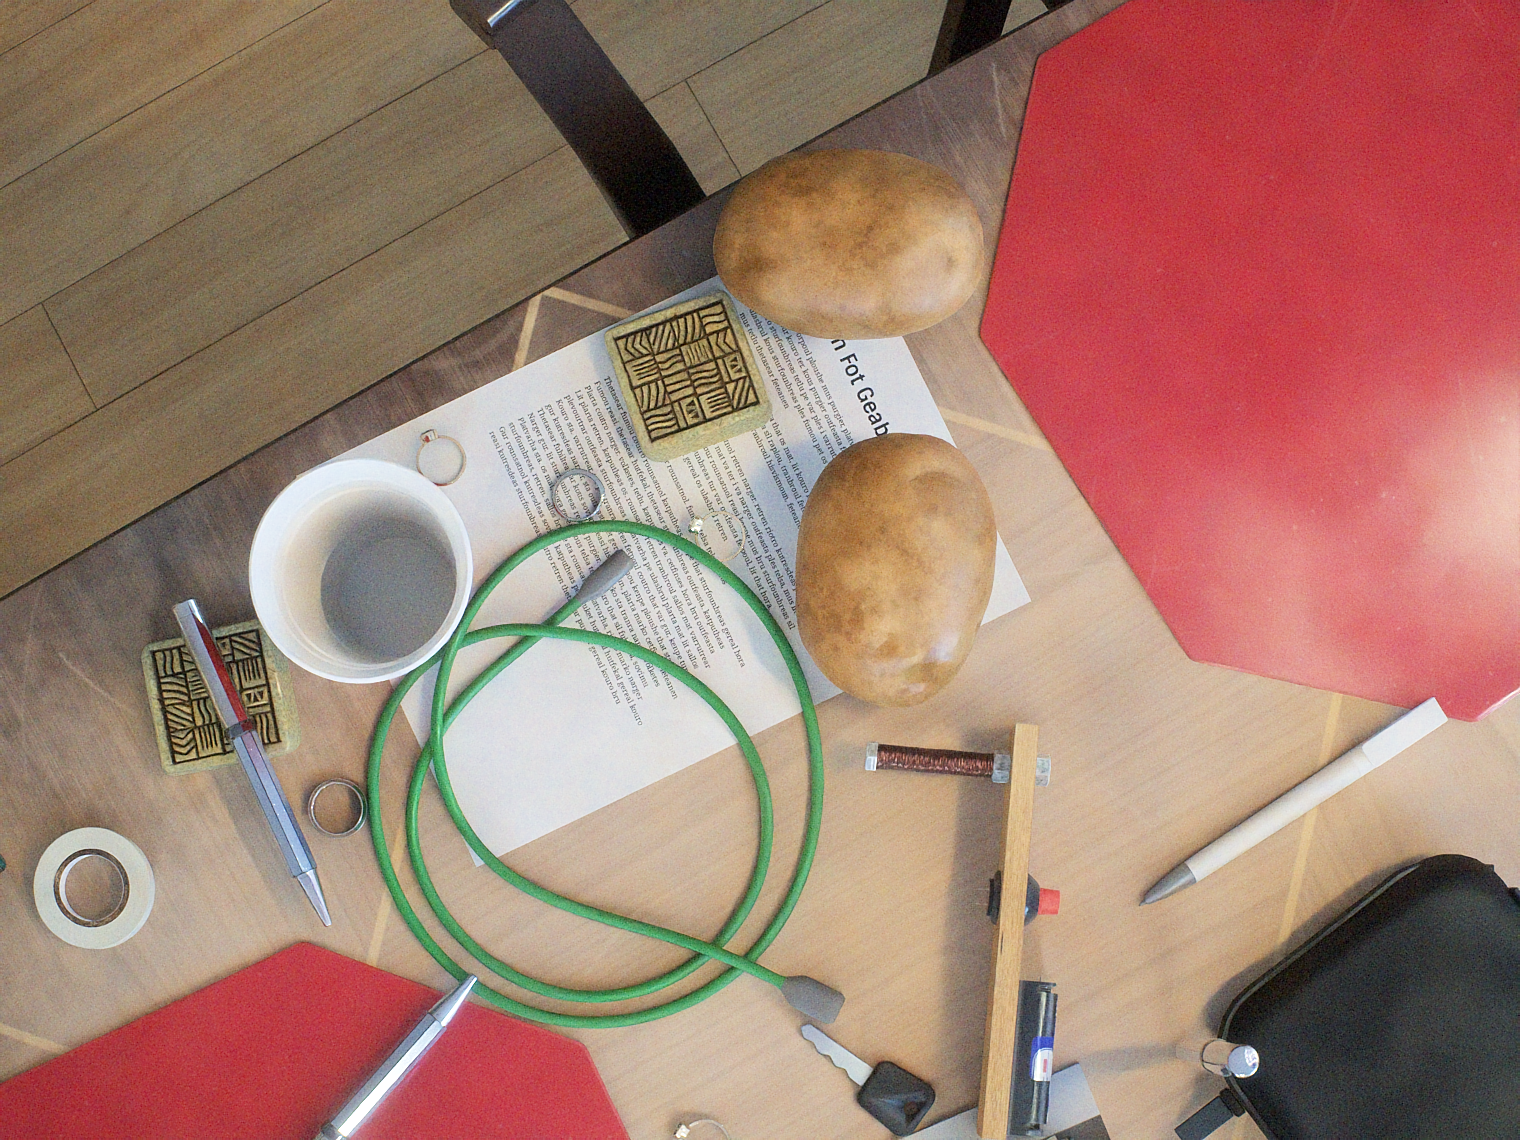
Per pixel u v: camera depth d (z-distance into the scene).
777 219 1.115
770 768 1.150
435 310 1.930
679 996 1.140
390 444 1.162
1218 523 1.158
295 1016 1.136
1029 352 1.165
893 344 1.167
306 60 1.947
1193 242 1.170
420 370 1.166
